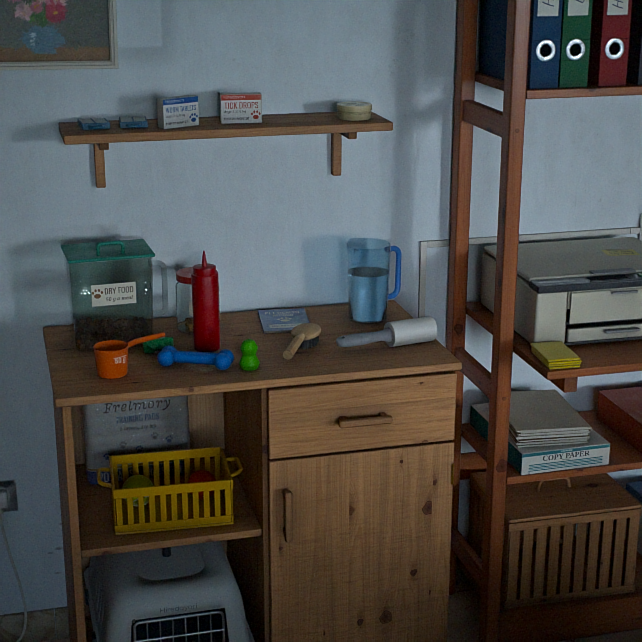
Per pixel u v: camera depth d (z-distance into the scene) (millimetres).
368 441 2536
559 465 2831
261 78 2730
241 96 2622
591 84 2625
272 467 2498
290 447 2495
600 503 2948
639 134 3002
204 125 2611
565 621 2974
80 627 2517
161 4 2629
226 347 2627
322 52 2747
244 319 2805
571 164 2980
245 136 2585
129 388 2402
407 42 2789
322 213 2858
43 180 2676
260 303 2885
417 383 2525
